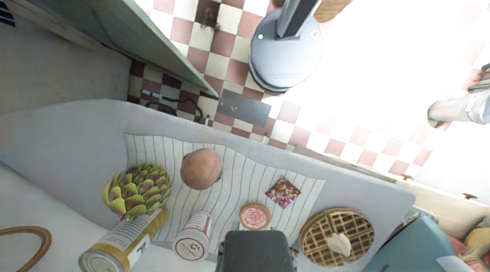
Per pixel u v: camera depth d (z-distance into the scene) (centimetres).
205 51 96.4
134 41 42.3
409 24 85.4
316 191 23.1
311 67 72.9
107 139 22.8
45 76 59.6
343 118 102.9
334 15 81.4
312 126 105.6
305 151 92.8
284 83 75.6
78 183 25.4
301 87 99.1
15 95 52.8
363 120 102.5
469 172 85.2
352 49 91.3
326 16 82.5
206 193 24.3
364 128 103.9
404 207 23.3
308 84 98.5
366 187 22.7
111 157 23.6
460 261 19.1
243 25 91.3
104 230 34.0
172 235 27.1
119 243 16.1
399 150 106.7
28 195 35.9
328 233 23.9
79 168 24.6
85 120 22.2
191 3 89.4
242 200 24.3
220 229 26.1
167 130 21.9
